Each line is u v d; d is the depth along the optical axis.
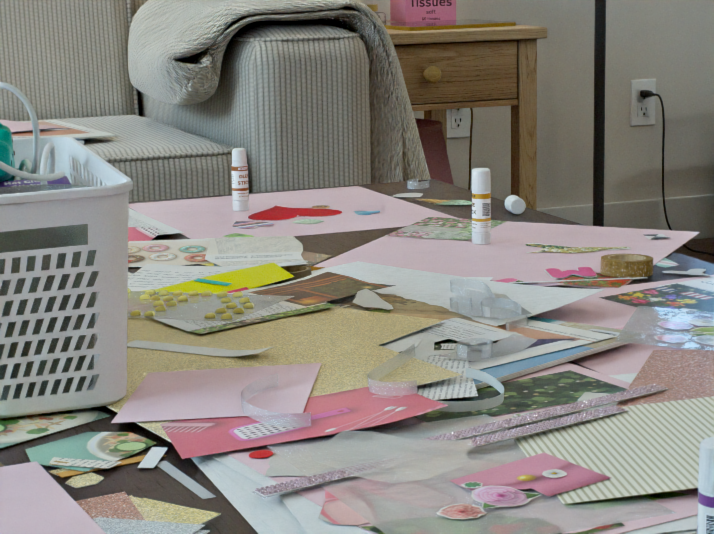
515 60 3.327
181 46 2.600
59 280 1.105
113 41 3.148
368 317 1.349
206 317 1.365
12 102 3.081
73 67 3.120
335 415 1.076
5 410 1.115
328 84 2.644
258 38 2.618
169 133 2.772
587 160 4.114
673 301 1.435
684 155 4.213
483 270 1.592
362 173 2.699
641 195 4.187
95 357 1.260
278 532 0.896
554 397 1.130
